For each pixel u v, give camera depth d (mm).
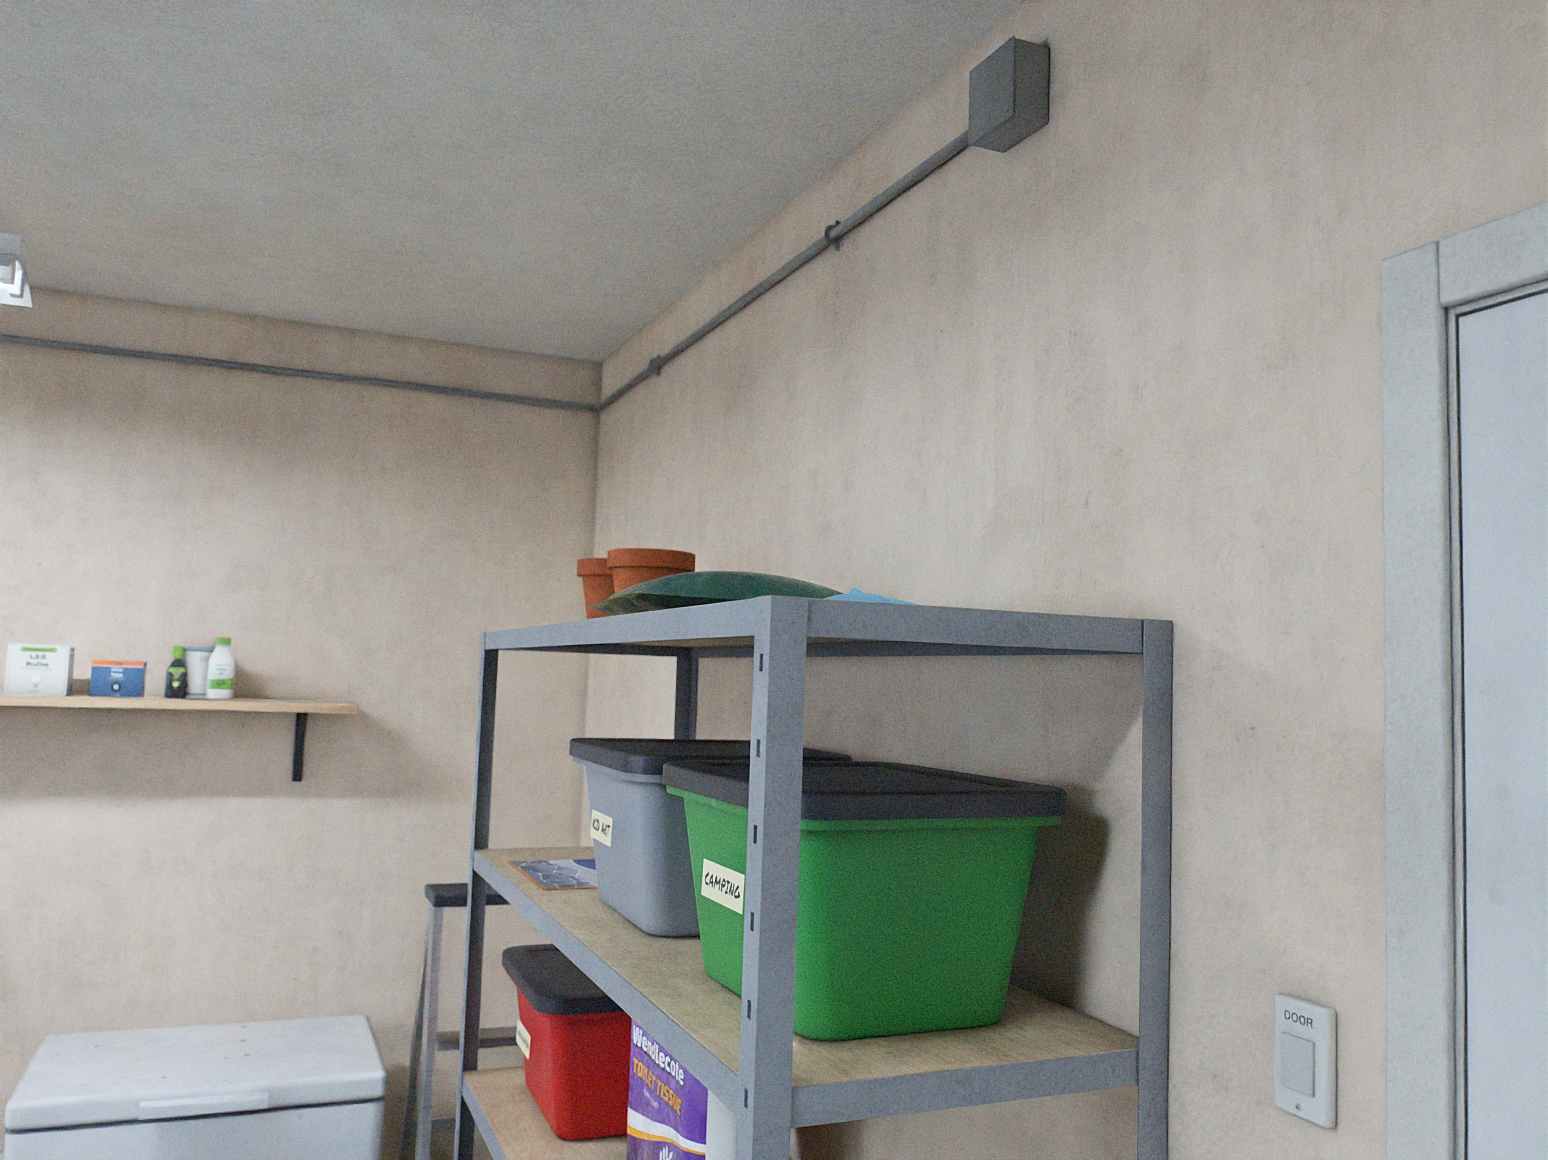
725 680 2451
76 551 2981
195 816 3046
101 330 3034
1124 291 1374
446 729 3299
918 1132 1661
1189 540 1252
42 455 2966
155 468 3062
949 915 1250
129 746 2999
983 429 1628
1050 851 1433
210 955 3038
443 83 1879
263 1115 2540
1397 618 1002
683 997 1359
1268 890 1125
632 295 2908
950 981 1256
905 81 1826
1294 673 1114
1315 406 1111
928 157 1816
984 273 1651
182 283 2924
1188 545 1253
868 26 1675
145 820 3001
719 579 1684
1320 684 1086
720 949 1407
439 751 3288
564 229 2488
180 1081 2525
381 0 1648
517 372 3439
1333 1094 1036
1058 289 1491
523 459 3430
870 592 1897
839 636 1118
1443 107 1005
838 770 1514
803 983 1208
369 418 3274
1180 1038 1216
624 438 3263
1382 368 1032
